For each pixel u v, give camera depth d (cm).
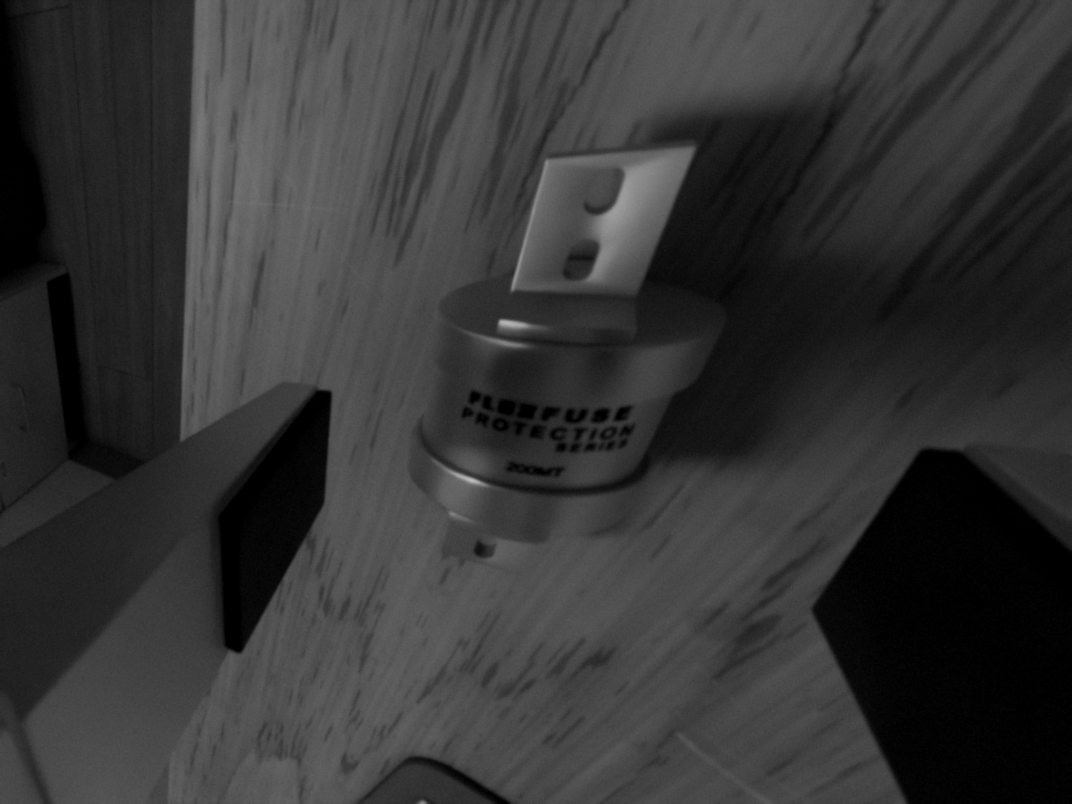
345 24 8.0
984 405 6.2
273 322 11.3
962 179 5.6
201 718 22.8
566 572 10.1
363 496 12.1
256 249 10.7
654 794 11.4
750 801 10.2
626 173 5.9
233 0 8.8
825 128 5.9
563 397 6.4
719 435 7.8
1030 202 5.4
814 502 7.5
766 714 9.2
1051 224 5.4
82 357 146.5
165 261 113.9
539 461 7.0
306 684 17.0
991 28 5.1
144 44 93.7
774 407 7.3
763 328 7.0
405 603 12.9
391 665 14.2
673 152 5.6
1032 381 5.9
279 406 6.5
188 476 5.3
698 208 6.8
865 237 6.1
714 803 10.6
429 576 12.1
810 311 6.6
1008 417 6.1
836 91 5.8
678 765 10.7
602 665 10.6
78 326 141.1
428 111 7.9
